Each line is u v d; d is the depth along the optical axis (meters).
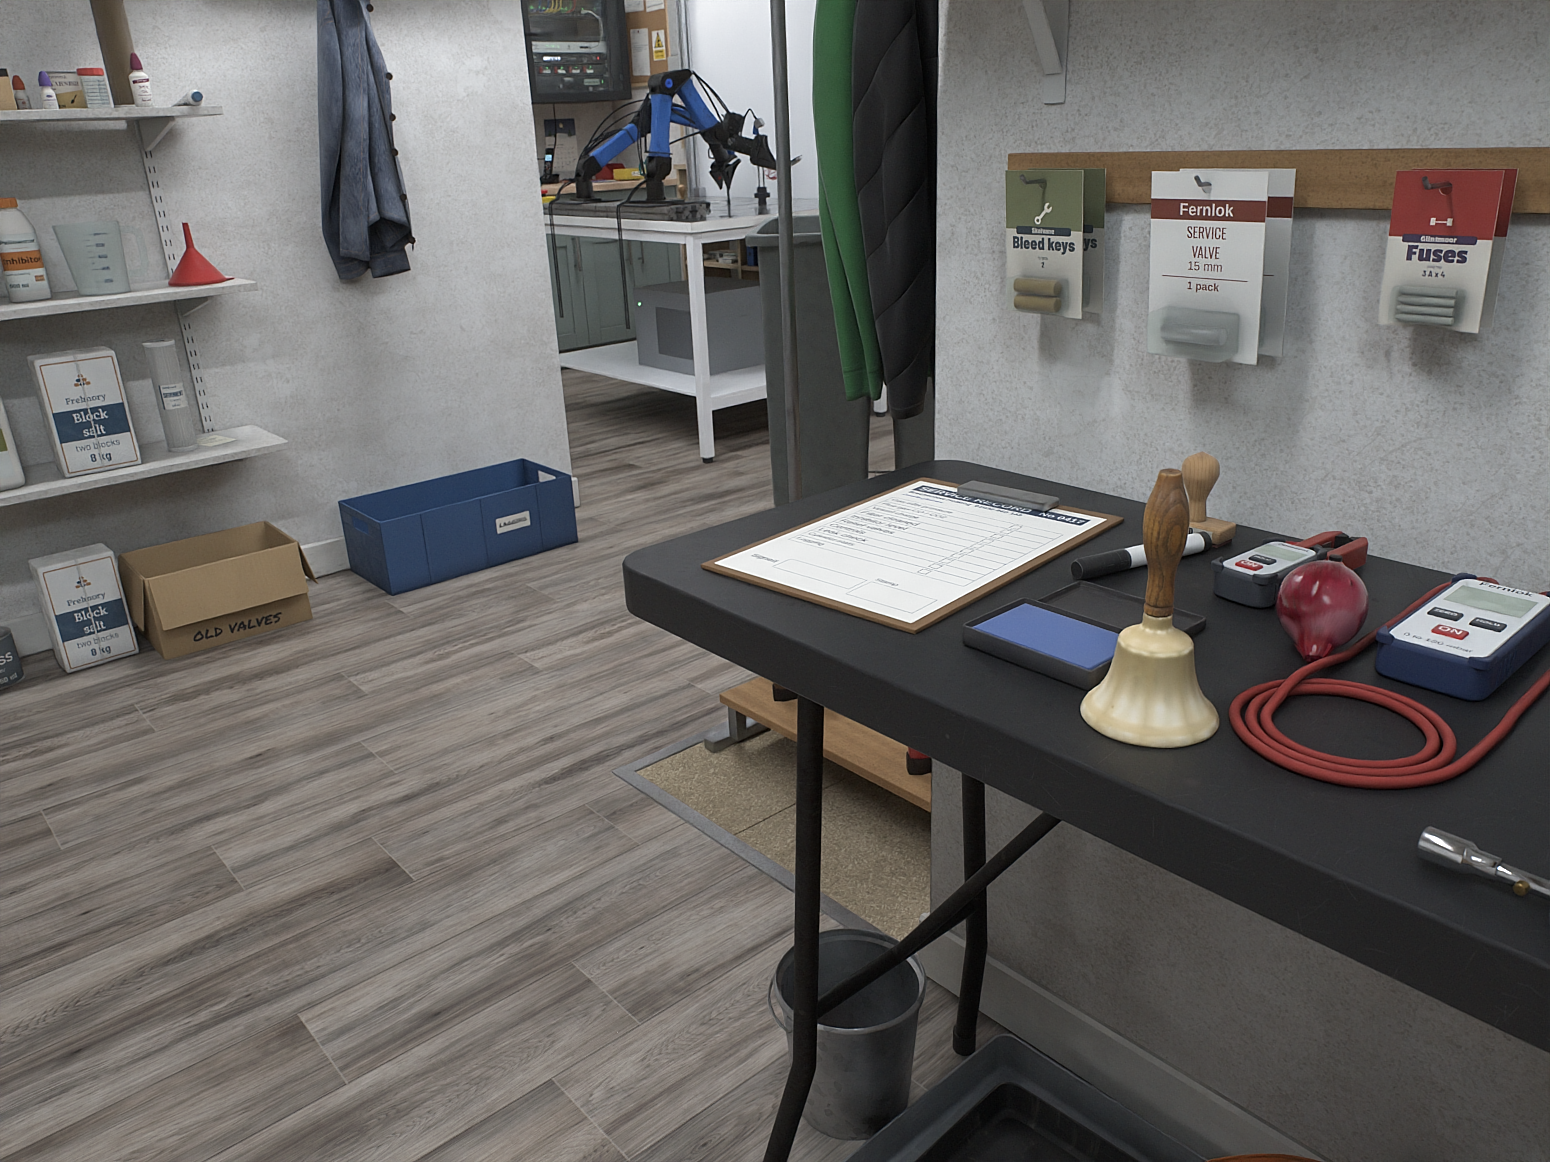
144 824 2.031
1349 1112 1.148
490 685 2.488
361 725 2.342
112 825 2.032
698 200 4.805
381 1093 1.438
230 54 2.702
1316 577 0.785
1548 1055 0.984
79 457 2.514
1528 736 0.687
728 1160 1.324
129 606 2.714
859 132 1.498
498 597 2.958
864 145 1.498
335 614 2.896
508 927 1.728
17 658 2.600
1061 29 1.063
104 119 2.477
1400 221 0.848
